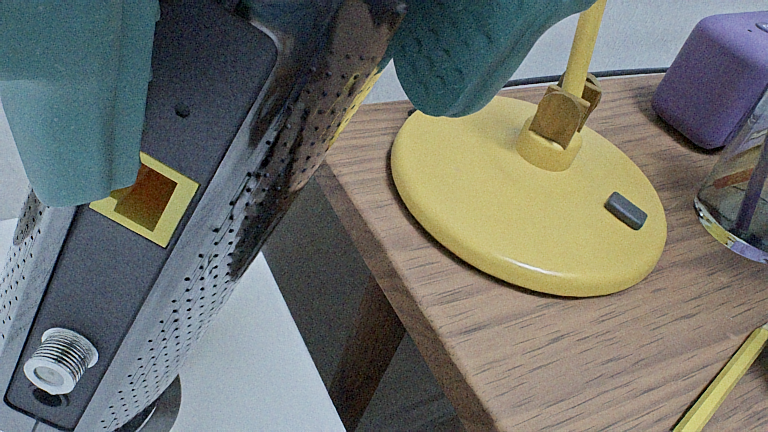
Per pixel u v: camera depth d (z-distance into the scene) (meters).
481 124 0.352
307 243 0.506
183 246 0.099
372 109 0.378
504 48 0.091
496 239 0.290
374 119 0.371
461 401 0.259
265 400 0.184
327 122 0.090
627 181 0.349
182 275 0.103
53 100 0.056
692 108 0.421
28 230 0.106
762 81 0.386
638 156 0.410
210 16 0.077
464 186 0.310
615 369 0.272
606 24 0.489
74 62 0.051
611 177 0.344
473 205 0.302
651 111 0.463
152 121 0.087
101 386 0.125
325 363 0.670
